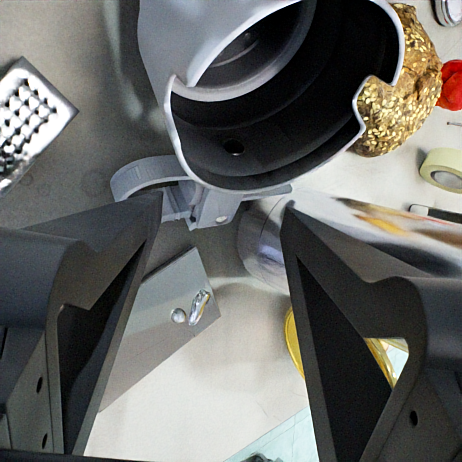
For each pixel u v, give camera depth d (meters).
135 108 0.224
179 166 0.212
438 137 0.437
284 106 0.226
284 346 0.358
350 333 0.106
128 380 0.256
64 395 0.088
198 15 0.142
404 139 0.336
